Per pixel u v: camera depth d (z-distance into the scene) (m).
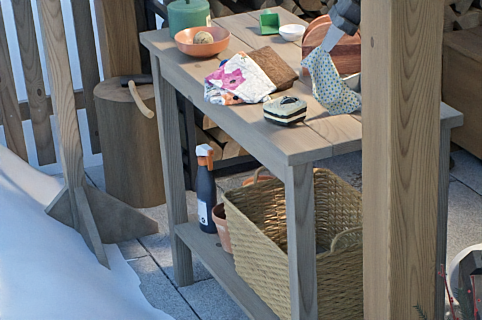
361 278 2.900
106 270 3.654
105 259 3.685
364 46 2.294
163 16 4.027
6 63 4.116
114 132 4.023
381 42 2.225
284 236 3.274
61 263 3.410
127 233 3.919
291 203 2.571
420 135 2.323
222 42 3.002
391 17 2.173
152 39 3.205
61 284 3.188
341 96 2.640
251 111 2.698
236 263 3.196
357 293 2.925
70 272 3.328
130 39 4.152
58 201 3.764
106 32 4.105
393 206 2.378
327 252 2.807
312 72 2.562
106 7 4.063
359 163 4.355
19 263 3.261
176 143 3.394
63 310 3.070
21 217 3.542
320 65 2.572
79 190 3.749
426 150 2.346
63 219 3.800
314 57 2.557
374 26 2.235
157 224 3.950
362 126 2.393
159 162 4.082
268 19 3.228
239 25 3.264
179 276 3.610
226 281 3.201
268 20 3.230
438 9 2.205
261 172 4.352
